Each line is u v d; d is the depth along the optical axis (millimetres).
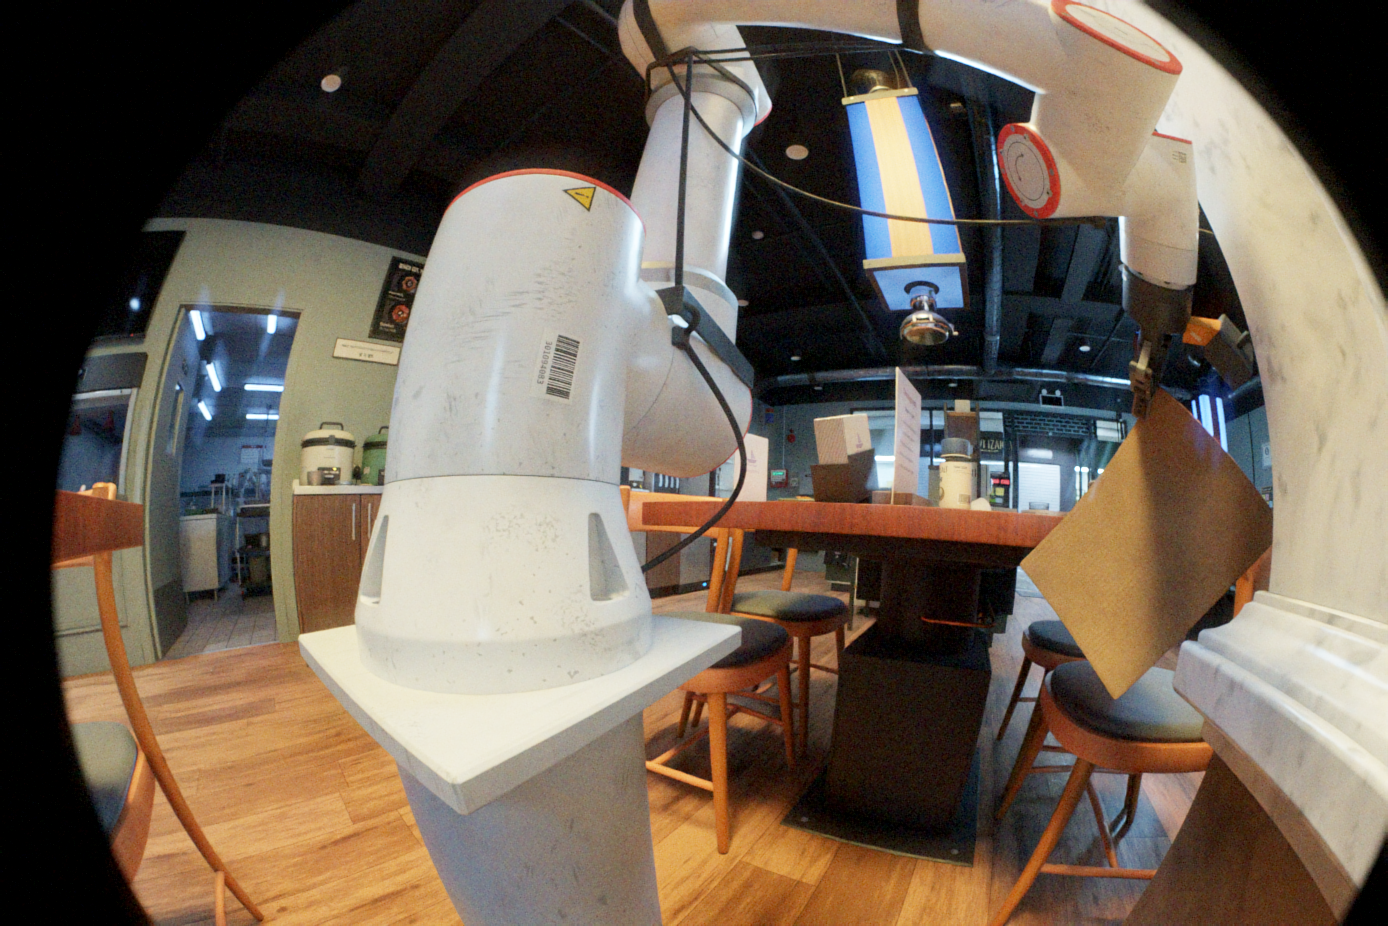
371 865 501
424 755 78
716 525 645
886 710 894
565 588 140
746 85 227
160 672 567
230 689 832
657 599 3885
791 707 1125
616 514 176
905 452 628
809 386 6562
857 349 5481
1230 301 1517
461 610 117
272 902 248
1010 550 533
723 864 771
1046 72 68
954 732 820
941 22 71
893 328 4641
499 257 114
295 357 1327
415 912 442
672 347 208
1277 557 131
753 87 240
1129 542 356
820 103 1403
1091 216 164
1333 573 69
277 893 276
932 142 754
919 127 707
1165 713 424
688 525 669
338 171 957
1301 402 82
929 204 761
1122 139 78
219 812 326
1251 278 91
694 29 152
